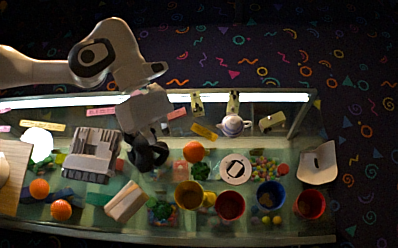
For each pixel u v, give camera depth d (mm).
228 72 2230
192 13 2538
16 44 2639
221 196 858
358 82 2105
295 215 878
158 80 2254
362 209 1709
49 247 1773
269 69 2213
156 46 2404
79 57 582
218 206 888
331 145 935
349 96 2060
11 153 1055
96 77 622
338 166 1848
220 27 2436
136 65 637
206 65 2275
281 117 981
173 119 1060
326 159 945
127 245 1754
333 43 2281
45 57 2498
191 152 932
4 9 2613
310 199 877
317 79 2143
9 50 547
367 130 1933
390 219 1655
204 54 2323
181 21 2505
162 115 705
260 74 2200
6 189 991
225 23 2452
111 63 619
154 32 2476
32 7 2877
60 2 2163
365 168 1820
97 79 645
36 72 641
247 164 922
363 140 1905
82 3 2774
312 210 875
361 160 1847
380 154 1848
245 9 2511
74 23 2423
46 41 2591
